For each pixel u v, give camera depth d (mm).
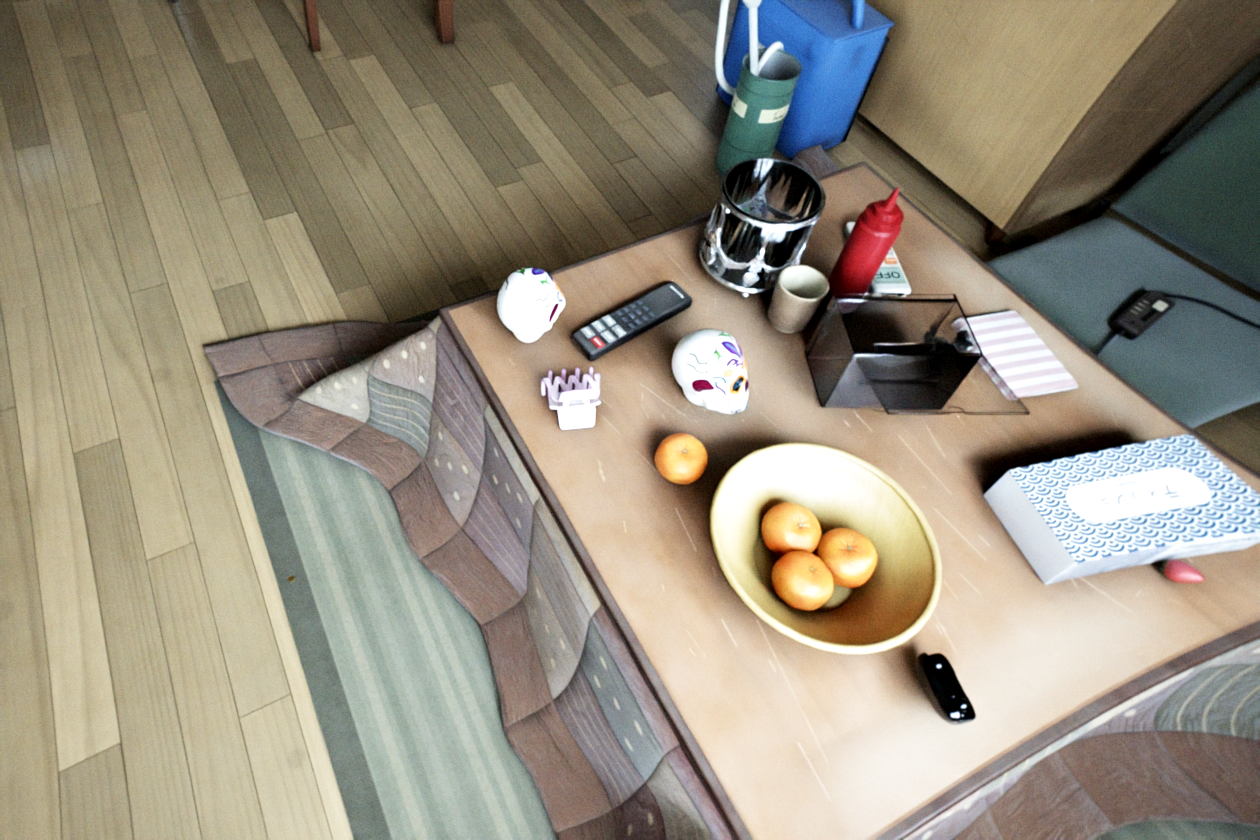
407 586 1272
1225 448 1502
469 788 1103
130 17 2245
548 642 1145
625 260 1207
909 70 1818
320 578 1276
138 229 1744
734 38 2004
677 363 984
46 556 1288
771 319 1119
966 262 1228
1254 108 1534
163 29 2218
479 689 1181
